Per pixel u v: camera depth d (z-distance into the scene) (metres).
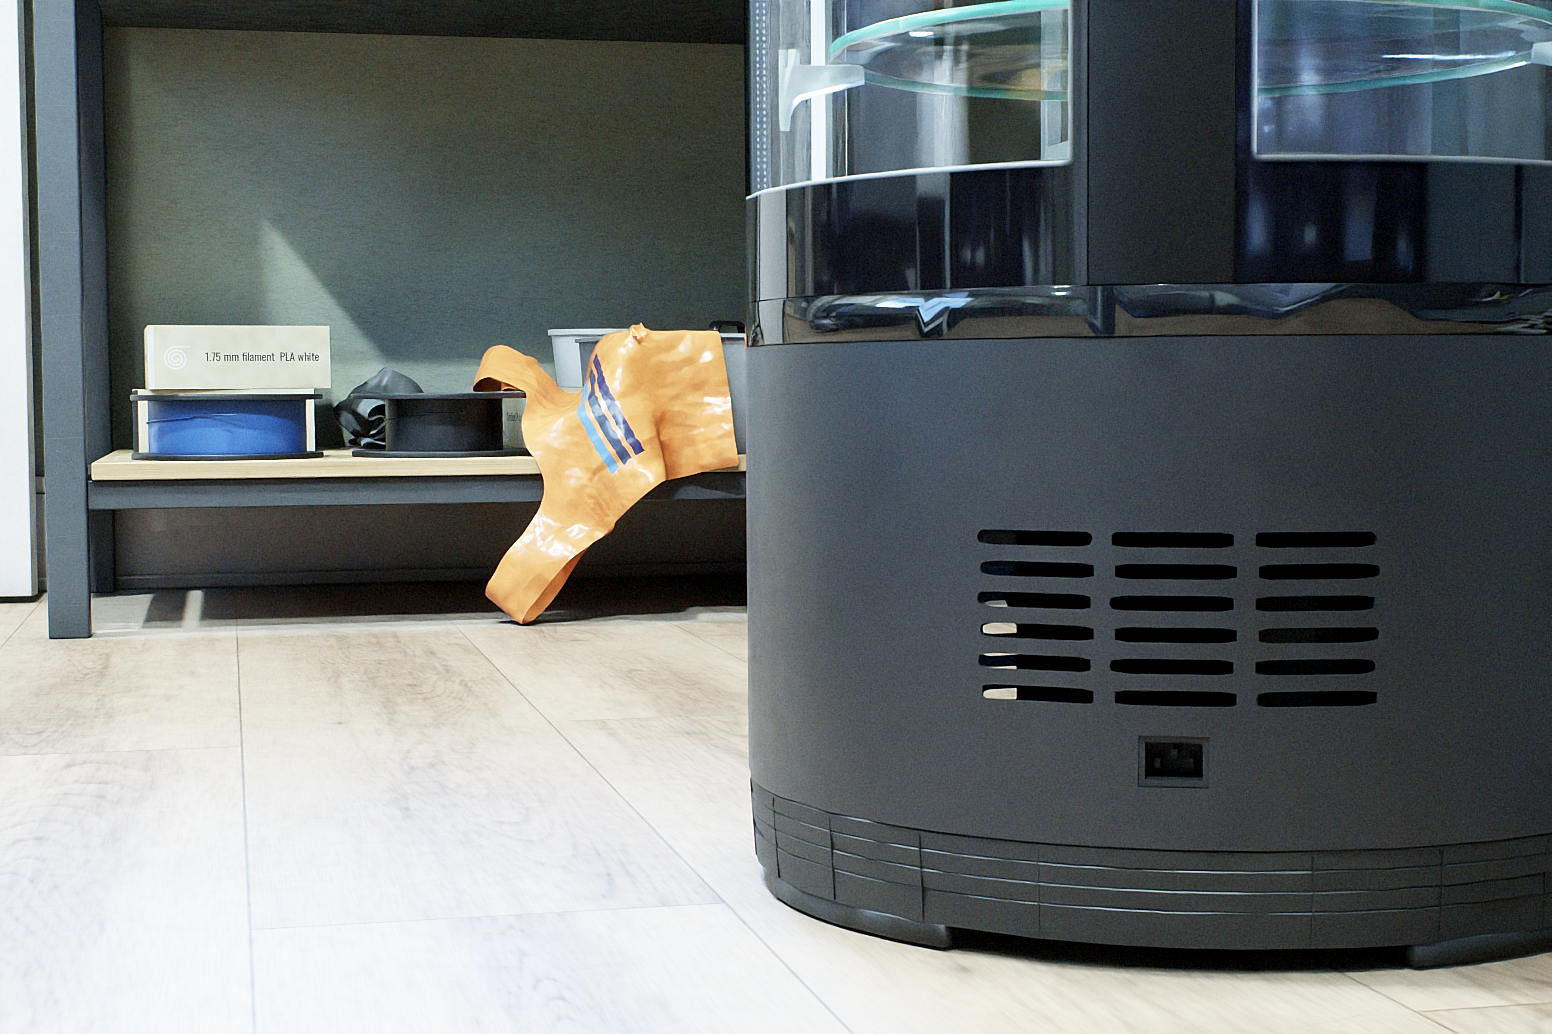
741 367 2.569
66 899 1.178
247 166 3.046
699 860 1.264
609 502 2.496
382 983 1.007
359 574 3.078
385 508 3.092
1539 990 0.985
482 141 3.111
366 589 3.001
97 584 2.968
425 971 1.027
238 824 1.378
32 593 2.837
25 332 2.818
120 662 2.209
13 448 2.822
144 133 3.015
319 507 3.073
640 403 2.504
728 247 3.191
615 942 1.078
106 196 2.953
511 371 2.603
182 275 3.035
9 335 2.815
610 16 2.879
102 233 2.948
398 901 1.168
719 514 3.192
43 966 1.041
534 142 3.126
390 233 3.090
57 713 1.861
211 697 1.951
